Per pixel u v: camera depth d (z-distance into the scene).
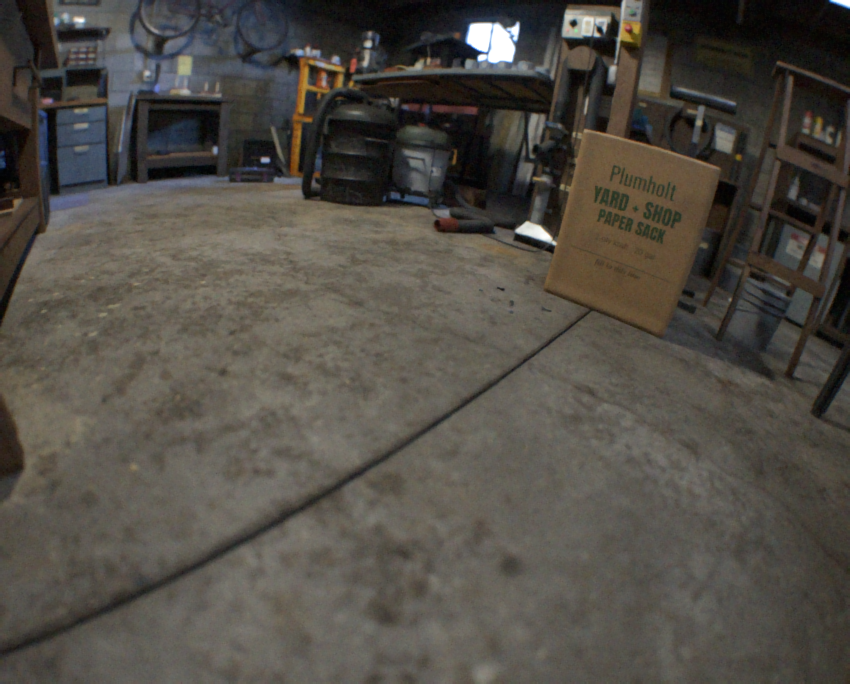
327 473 0.382
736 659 0.181
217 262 0.929
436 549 0.316
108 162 2.455
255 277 0.862
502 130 3.611
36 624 0.145
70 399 0.379
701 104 1.109
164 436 0.375
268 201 1.945
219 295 0.742
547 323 0.871
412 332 0.717
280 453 0.395
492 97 2.188
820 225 0.861
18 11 0.390
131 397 0.417
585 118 1.430
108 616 0.183
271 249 1.091
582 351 0.758
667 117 2.485
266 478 0.359
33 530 0.214
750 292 1.030
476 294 0.976
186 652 0.184
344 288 0.874
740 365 0.857
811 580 0.233
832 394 0.580
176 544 0.264
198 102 2.633
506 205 2.509
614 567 0.301
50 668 0.123
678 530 0.340
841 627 0.156
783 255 1.728
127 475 0.312
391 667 0.210
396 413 0.493
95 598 0.191
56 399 0.370
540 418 0.525
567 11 1.264
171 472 0.334
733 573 0.273
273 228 1.348
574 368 0.682
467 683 0.201
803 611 0.199
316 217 1.636
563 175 1.653
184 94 2.531
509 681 0.202
